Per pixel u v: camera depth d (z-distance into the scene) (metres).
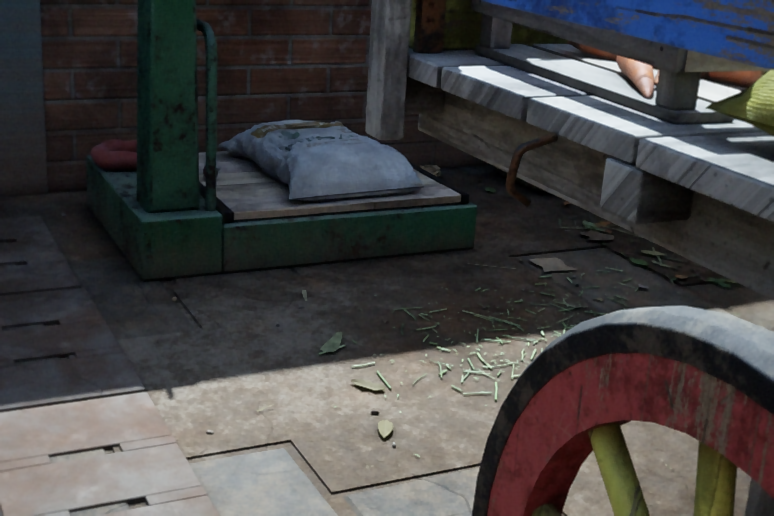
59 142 2.808
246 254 2.355
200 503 1.487
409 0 1.202
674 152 0.845
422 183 2.550
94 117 2.826
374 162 2.505
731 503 0.716
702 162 0.818
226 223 2.330
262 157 2.595
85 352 1.922
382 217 2.470
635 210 0.892
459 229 2.569
